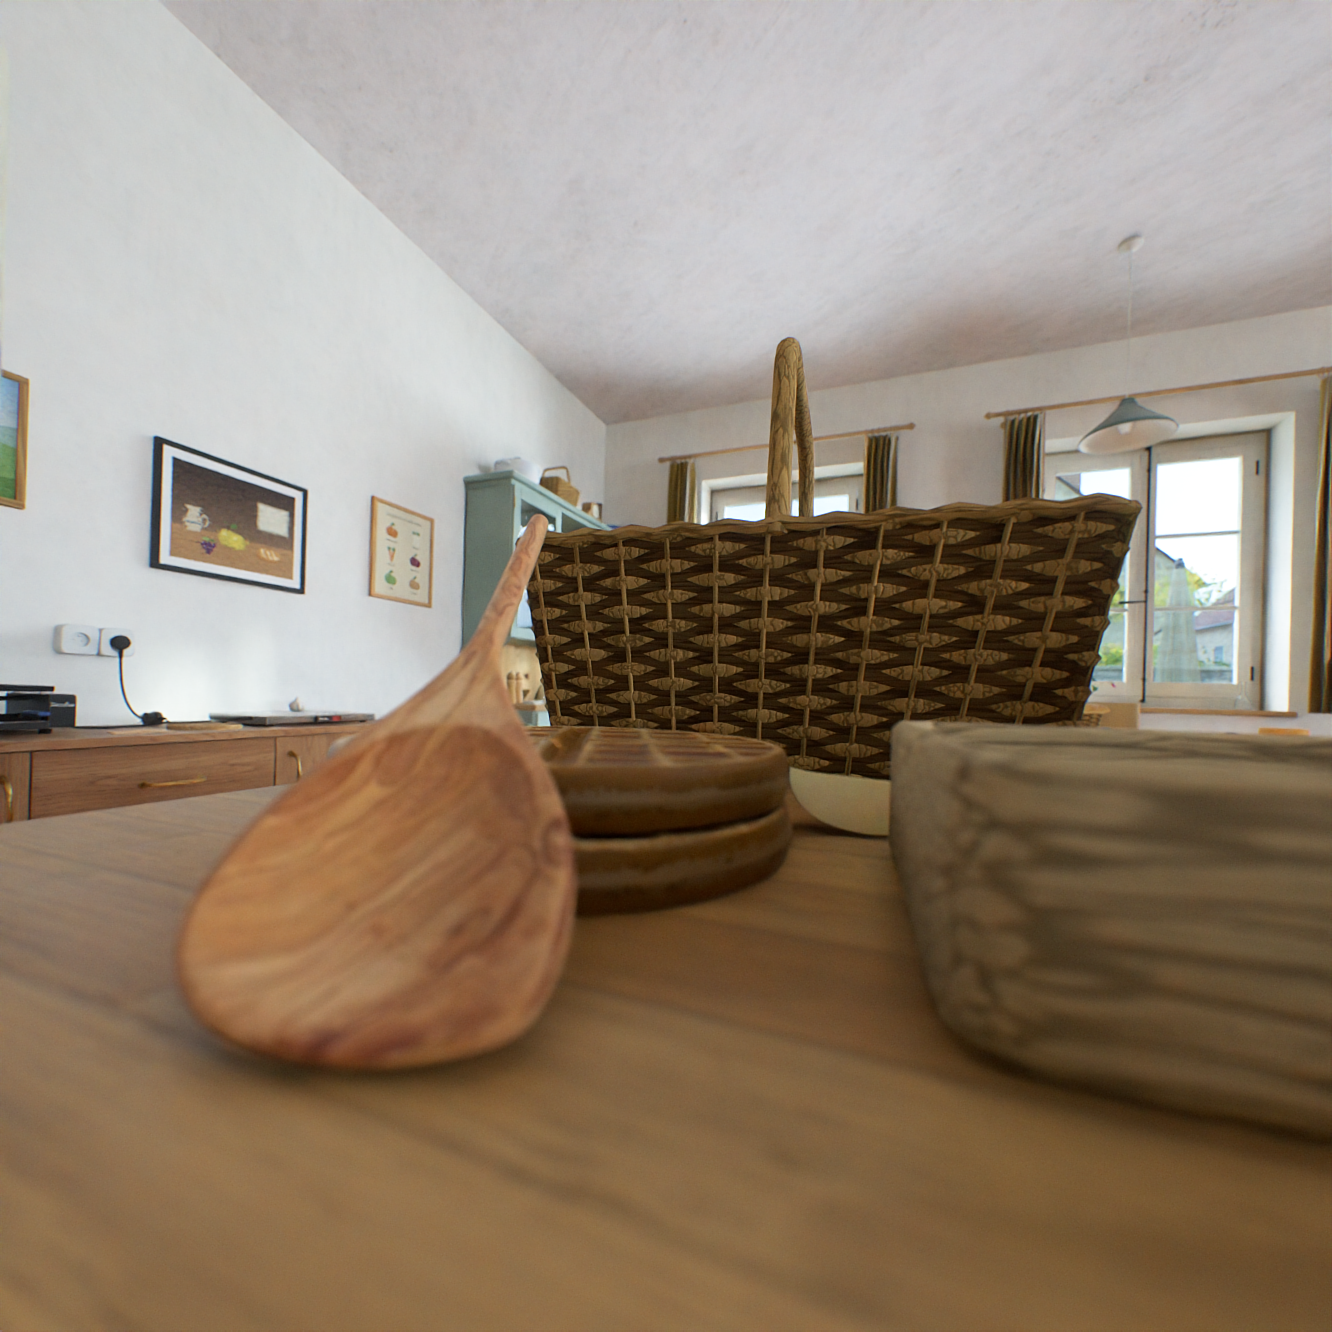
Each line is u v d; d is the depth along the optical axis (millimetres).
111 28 1668
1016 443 3393
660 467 4339
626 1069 89
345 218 2378
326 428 2323
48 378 1563
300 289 2209
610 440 4501
